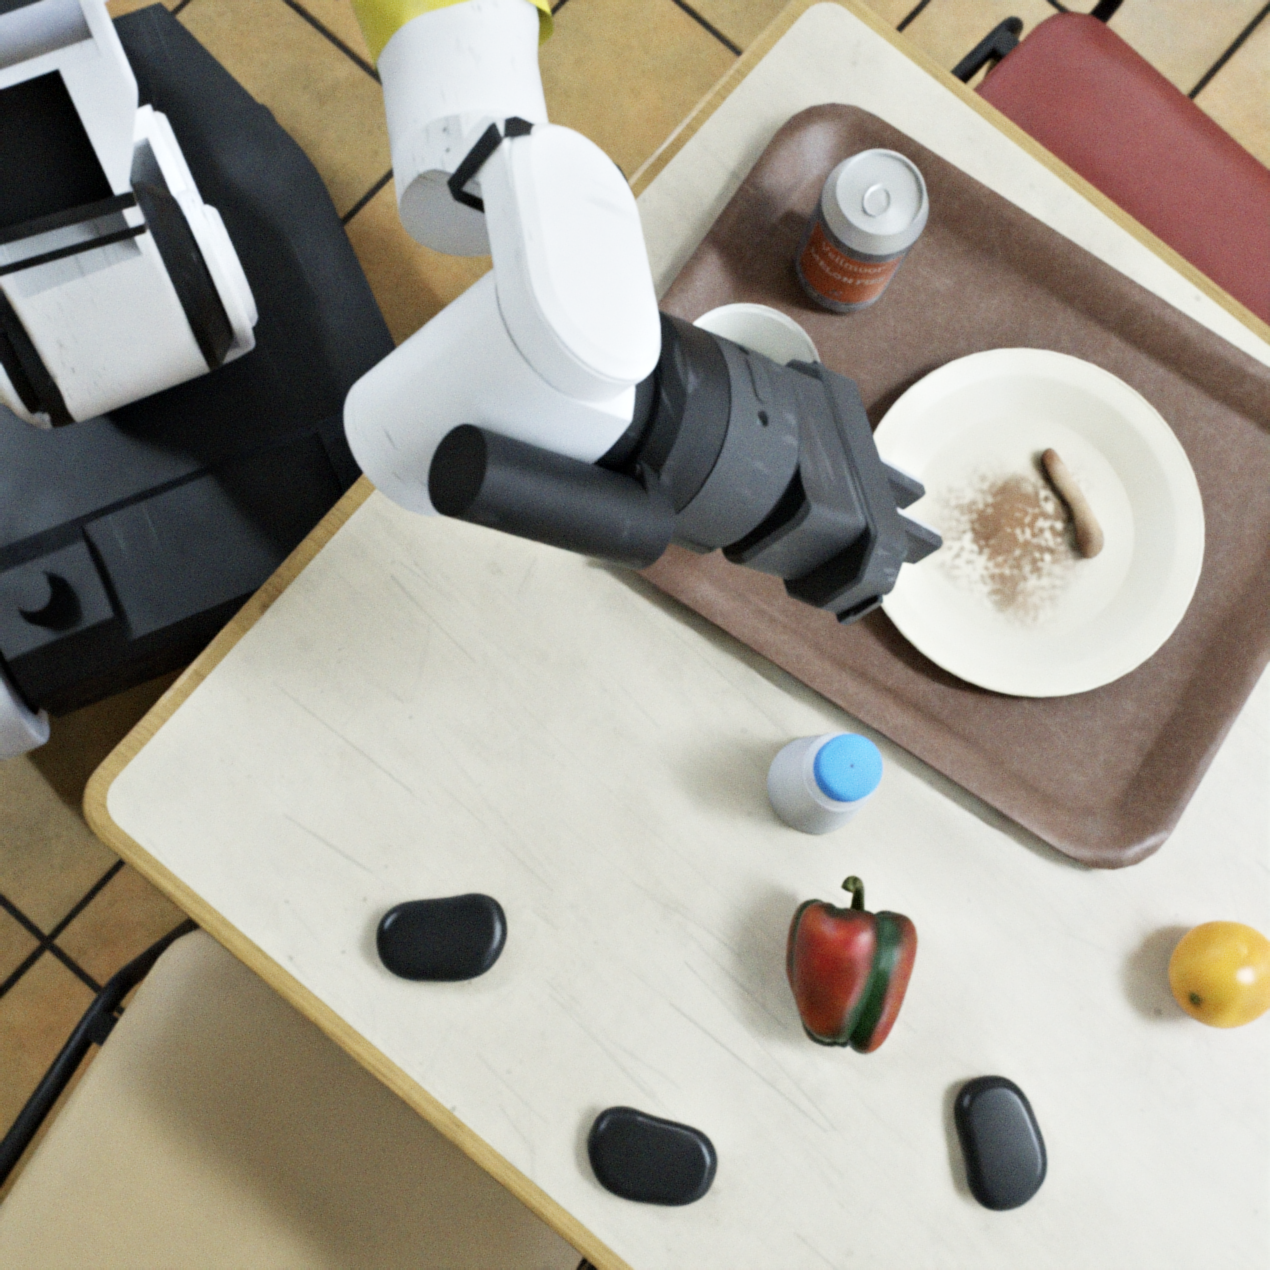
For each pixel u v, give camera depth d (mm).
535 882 1073
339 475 1663
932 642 1098
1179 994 1053
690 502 692
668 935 1073
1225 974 1032
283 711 1080
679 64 2006
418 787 1078
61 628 1614
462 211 695
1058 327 1168
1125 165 1534
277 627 1090
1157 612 1115
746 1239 1043
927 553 824
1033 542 1134
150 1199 1305
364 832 1070
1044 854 1102
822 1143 1057
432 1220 1319
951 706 1112
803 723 1106
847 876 1017
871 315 1159
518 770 1085
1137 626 1113
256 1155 1319
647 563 674
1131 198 1529
